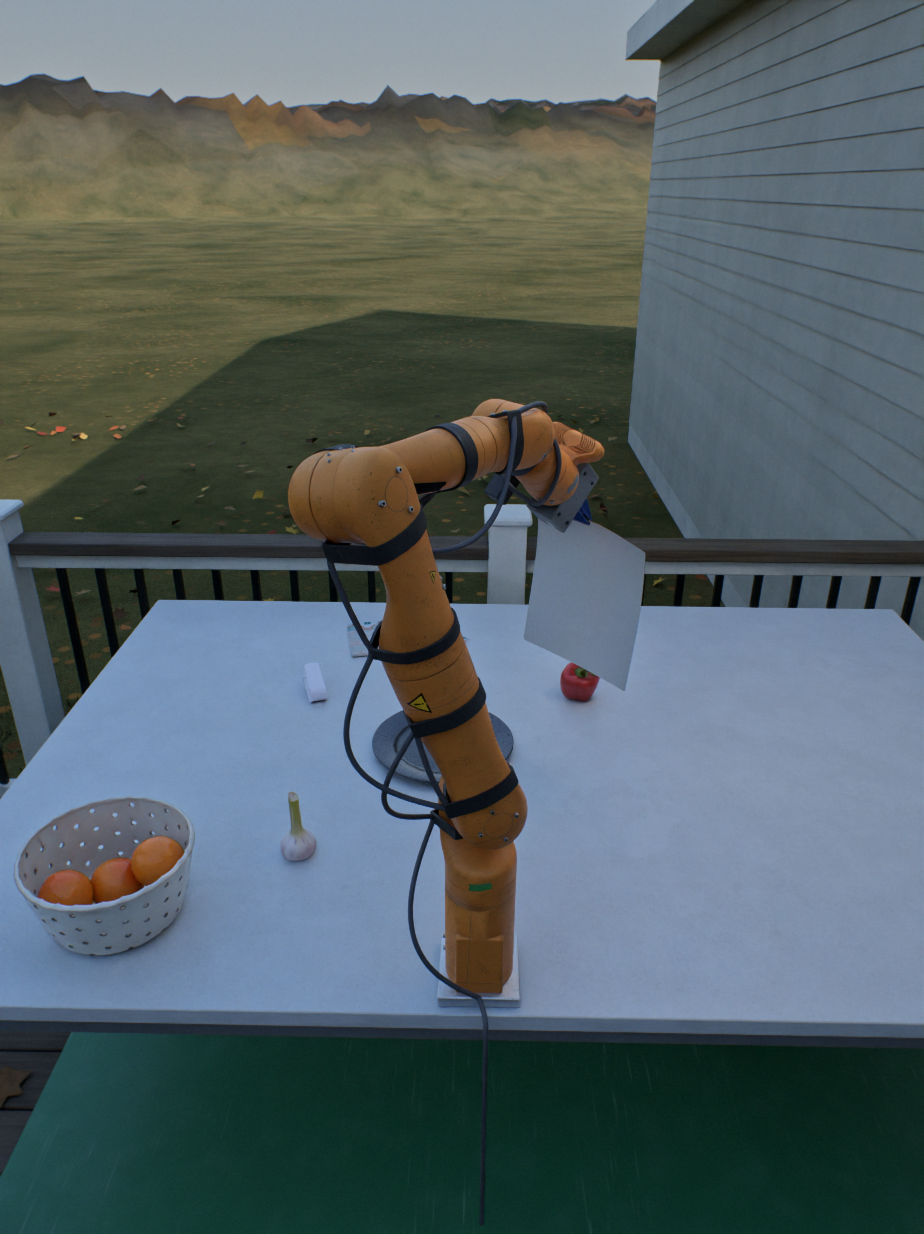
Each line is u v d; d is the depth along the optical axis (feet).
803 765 5.473
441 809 3.334
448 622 3.025
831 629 7.165
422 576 2.893
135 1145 5.291
